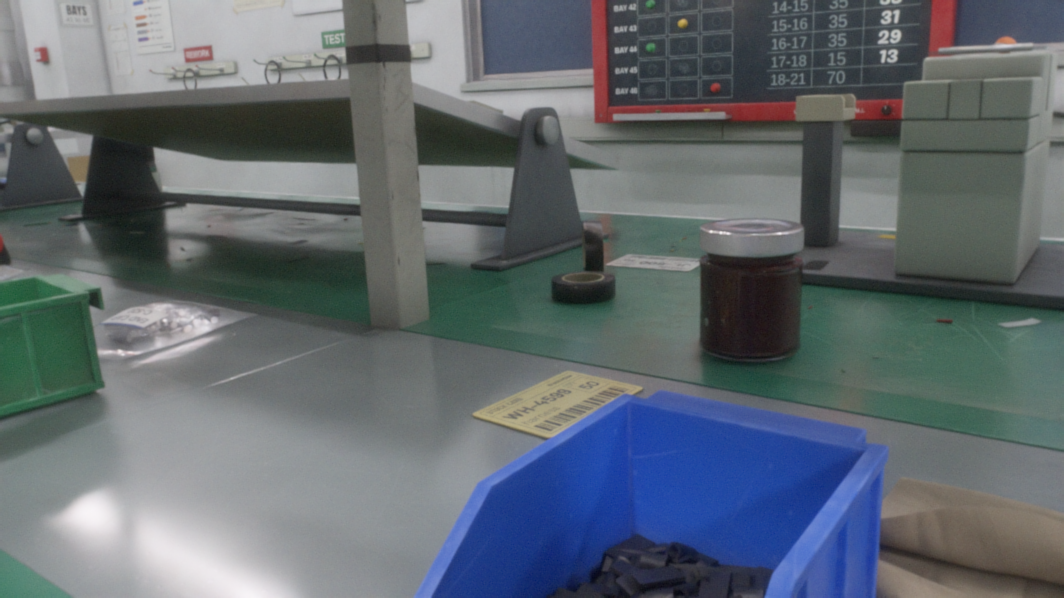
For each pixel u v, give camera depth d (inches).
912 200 30.14
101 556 14.80
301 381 23.70
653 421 12.97
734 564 12.67
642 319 28.44
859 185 108.68
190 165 197.71
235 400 22.39
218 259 42.79
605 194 131.78
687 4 113.10
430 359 25.20
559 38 134.20
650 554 12.49
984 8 97.60
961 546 13.04
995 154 28.29
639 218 50.38
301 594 13.43
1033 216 31.64
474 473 17.50
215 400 22.45
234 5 175.18
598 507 12.75
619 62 121.05
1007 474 16.43
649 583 11.73
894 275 31.12
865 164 107.67
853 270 32.21
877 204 107.87
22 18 230.93
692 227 46.41
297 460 18.48
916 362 23.00
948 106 28.84
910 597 11.83
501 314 29.84
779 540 12.13
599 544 12.90
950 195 29.36
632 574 11.99
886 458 11.04
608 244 42.39
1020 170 27.93
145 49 198.07
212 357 26.30
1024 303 28.02
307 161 62.80
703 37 112.79
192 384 23.82
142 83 202.28
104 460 18.88
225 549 14.89
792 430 11.76
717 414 12.45
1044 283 29.02
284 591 13.53
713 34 111.88
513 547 11.01
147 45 197.22
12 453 19.51
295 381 23.72
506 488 10.73
